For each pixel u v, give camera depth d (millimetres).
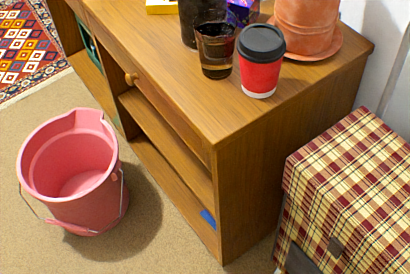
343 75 916
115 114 1652
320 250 898
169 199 1442
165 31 939
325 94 922
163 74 859
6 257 1378
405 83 898
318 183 753
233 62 872
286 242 1045
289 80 837
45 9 2210
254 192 1039
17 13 2208
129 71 1014
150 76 861
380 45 906
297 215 909
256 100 809
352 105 1065
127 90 1397
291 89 823
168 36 929
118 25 961
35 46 2025
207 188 1169
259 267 1341
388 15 842
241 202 1031
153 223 1448
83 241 1413
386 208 716
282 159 1010
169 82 845
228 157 838
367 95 1028
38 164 1358
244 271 1336
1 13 2222
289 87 826
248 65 744
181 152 1243
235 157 856
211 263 1356
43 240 1417
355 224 703
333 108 1000
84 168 1563
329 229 782
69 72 1906
